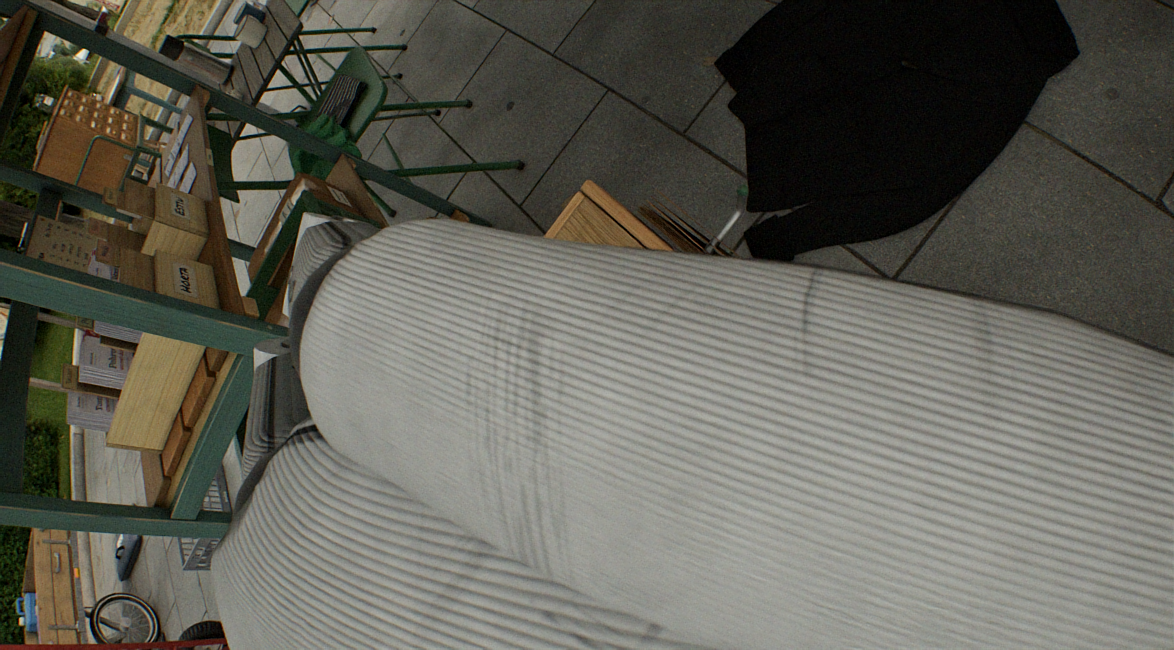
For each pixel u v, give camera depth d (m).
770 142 1.209
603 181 1.454
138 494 3.159
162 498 0.602
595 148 1.496
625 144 1.443
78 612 2.241
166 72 0.911
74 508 0.509
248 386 0.571
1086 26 0.870
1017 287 0.883
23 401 0.561
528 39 1.779
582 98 1.570
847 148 1.102
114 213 0.994
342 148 1.338
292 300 0.052
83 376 0.502
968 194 0.962
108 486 3.719
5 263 0.342
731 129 1.279
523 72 1.747
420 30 2.214
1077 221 0.840
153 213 0.602
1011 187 0.918
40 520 0.477
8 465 0.488
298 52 1.872
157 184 0.642
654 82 1.438
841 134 1.115
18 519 0.458
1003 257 0.906
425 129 1.981
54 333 6.495
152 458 0.627
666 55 1.437
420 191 1.440
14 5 0.661
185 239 0.632
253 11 1.650
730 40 1.336
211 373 0.562
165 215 0.605
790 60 1.223
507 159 1.683
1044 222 0.874
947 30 1.024
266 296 1.009
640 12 1.528
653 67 1.452
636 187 1.392
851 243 1.072
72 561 2.423
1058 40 0.893
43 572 2.237
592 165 1.488
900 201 1.025
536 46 1.748
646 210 0.434
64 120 2.608
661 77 1.429
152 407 0.564
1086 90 0.858
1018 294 0.880
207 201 0.692
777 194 1.175
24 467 4.514
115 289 0.425
